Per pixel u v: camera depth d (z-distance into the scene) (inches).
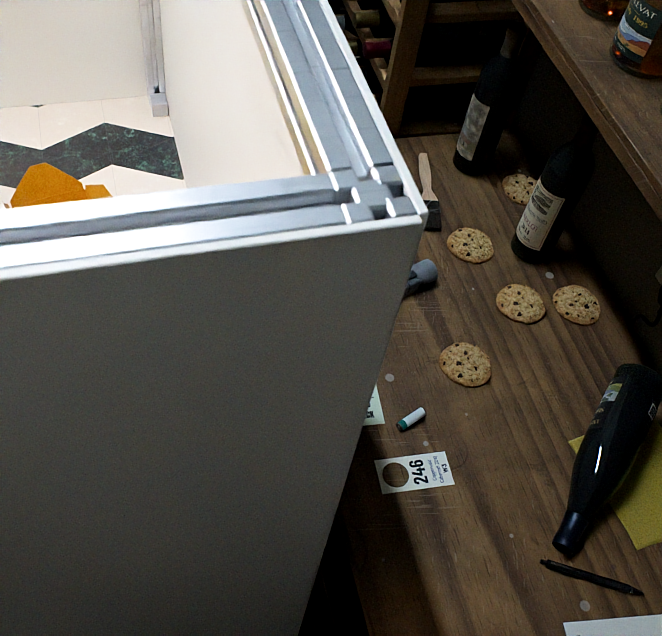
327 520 28.85
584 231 55.04
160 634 35.14
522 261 53.40
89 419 18.55
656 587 40.40
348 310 17.76
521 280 52.33
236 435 21.29
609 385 44.77
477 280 51.91
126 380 17.62
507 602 39.11
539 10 42.60
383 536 40.51
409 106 64.63
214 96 41.13
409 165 58.11
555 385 47.43
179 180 64.79
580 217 55.28
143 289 15.19
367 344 19.23
